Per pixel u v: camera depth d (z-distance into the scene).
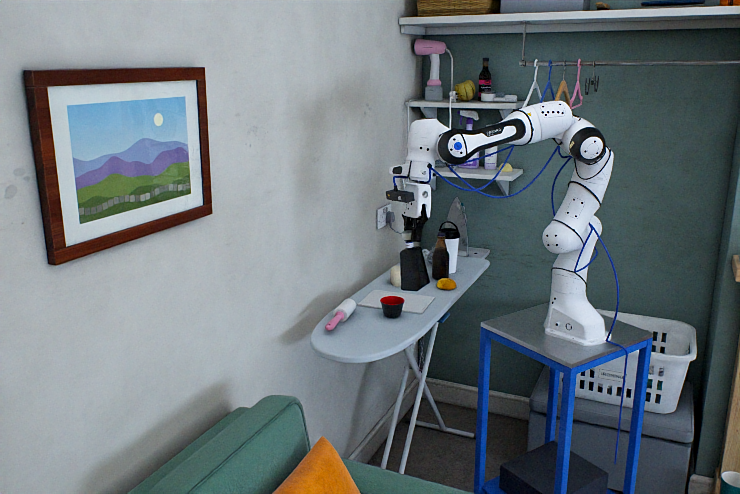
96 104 1.358
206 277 1.787
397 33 2.786
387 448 2.622
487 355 2.296
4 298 1.240
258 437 1.597
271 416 1.661
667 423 2.538
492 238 3.153
